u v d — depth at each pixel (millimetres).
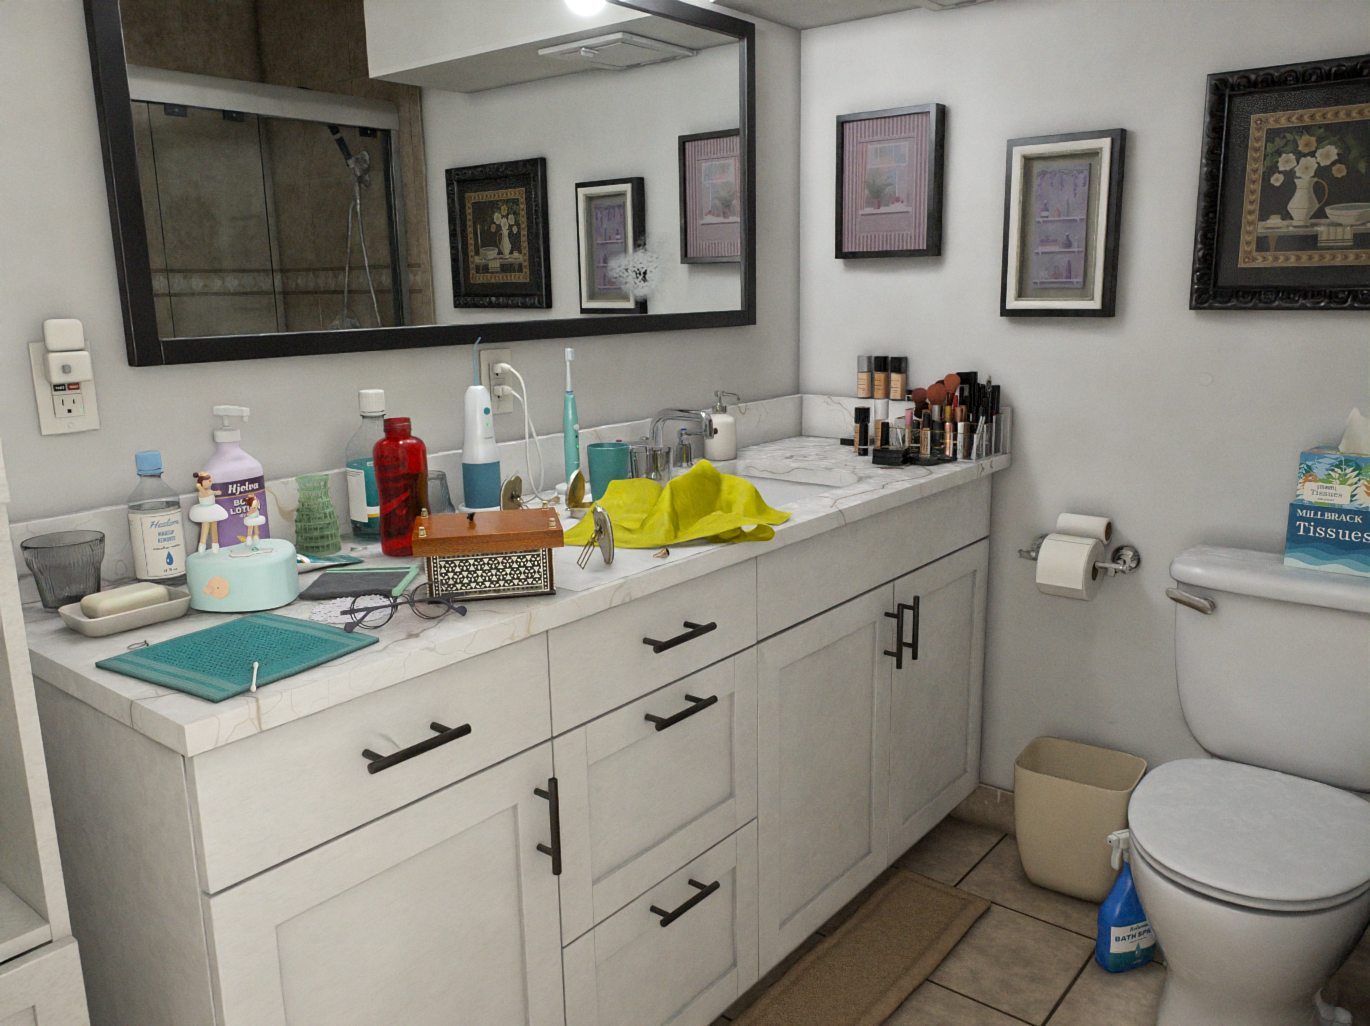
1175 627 2030
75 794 1202
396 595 1322
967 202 2315
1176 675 2046
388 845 1183
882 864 2172
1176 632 2026
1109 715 2313
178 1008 1118
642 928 1565
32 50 1276
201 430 1492
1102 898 2202
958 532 2272
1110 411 2201
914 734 2236
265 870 1073
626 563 1463
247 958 1062
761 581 1703
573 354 1920
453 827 1254
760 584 1702
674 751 1588
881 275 2475
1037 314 2229
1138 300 2129
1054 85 2160
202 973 1062
